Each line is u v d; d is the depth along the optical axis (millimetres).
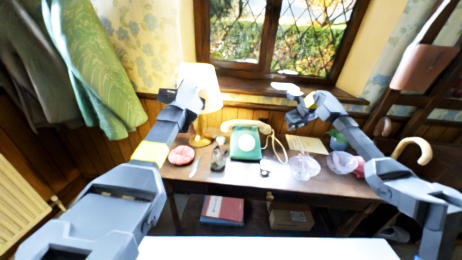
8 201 833
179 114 305
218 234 936
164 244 510
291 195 668
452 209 248
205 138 827
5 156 866
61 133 1109
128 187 201
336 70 1008
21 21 683
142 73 851
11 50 686
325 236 971
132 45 782
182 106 322
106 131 822
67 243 145
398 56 733
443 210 240
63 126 1075
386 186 294
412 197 257
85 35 630
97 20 660
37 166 1012
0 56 665
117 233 156
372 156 346
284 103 888
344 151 855
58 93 821
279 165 720
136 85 889
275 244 534
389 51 725
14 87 764
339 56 974
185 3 772
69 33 600
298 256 509
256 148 739
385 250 543
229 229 965
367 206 676
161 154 247
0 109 832
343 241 558
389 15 706
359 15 857
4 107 846
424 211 258
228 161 718
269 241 541
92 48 656
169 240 521
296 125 601
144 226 179
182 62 808
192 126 967
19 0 714
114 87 755
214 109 668
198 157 726
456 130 906
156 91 900
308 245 539
